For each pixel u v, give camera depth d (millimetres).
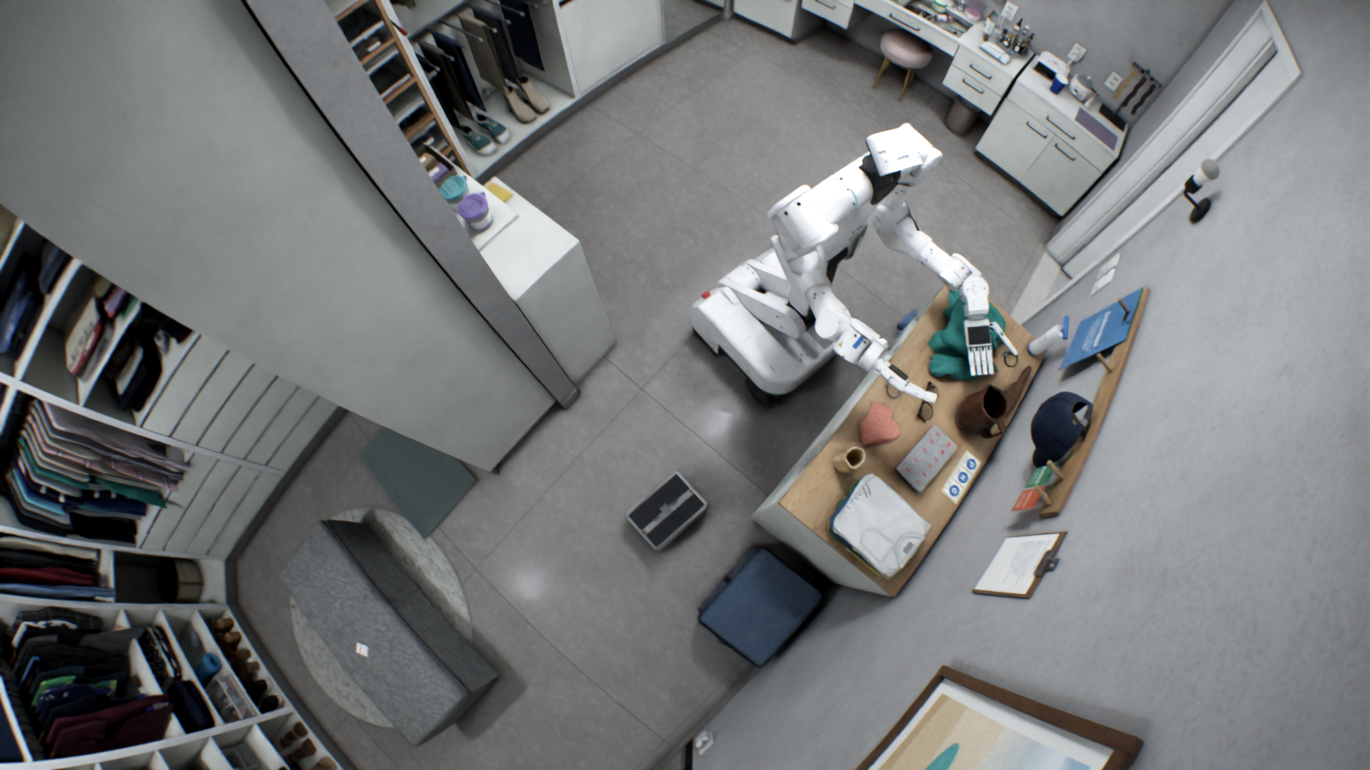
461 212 1248
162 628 1456
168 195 487
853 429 1567
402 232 1019
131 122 357
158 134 412
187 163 488
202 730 1267
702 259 2732
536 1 2293
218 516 1915
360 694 2019
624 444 2442
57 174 278
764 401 2417
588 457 2422
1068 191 2613
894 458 1541
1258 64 982
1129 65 1966
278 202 696
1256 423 483
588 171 2914
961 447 1551
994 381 1618
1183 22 1482
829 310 1350
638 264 2721
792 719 1339
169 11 304
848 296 2679
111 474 1200
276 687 1892
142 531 1465
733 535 2324
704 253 2743
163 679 1295
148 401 1287
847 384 2537
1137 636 496
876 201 1216
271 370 908
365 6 1639
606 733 2041
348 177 799
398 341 1244
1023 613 805
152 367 1277
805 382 2538
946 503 1499
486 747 1991
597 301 2119
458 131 2903
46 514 865
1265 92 1022
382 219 944
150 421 1315
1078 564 750
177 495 1599
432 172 1362
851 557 1454
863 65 3269
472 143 2777
